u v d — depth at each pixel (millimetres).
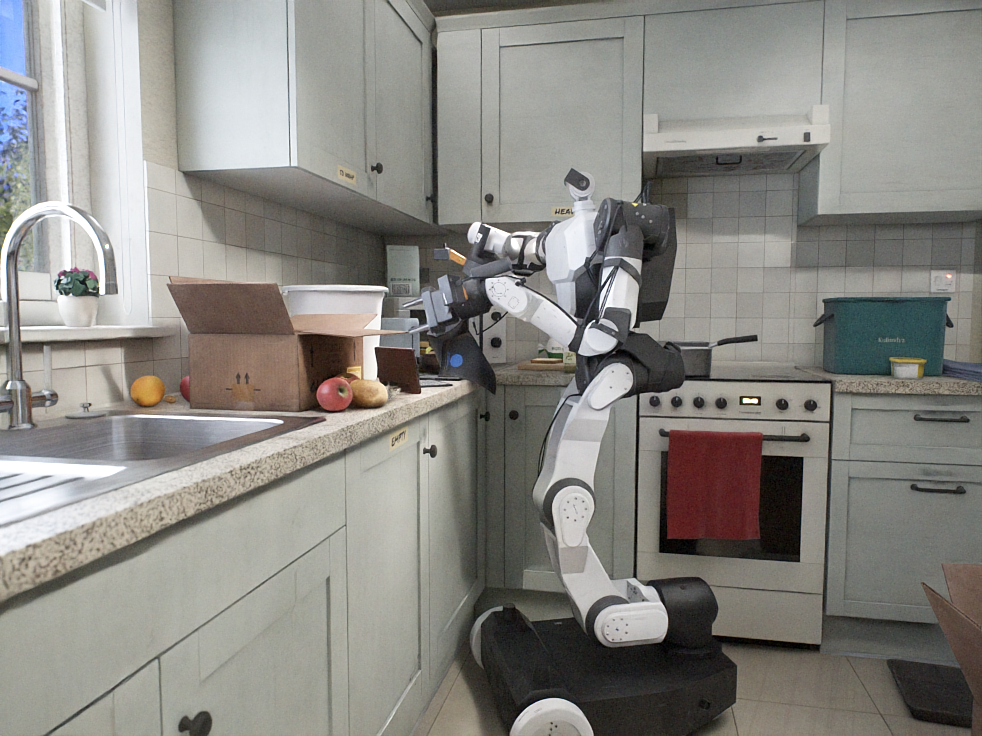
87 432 1249
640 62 2462
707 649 1888
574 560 1801
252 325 1375
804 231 2681
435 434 1805
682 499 2203
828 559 2187
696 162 2512
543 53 2536
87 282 1379
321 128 1763
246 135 1648
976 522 2100
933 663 2190
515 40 2546
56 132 1536
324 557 1178
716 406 2230
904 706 1951
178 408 1441
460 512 2103
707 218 2751
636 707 1698
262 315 1354
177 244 1684
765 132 2255
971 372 2113
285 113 1624
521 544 2389
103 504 707
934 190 2308
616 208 1561
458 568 2091
